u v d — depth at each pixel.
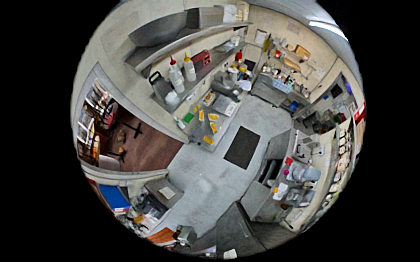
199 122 1.175
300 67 1.333
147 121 0.675
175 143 1.845
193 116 1.213
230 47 0.935
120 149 1.513
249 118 2.172
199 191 1.359
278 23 0.913
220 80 1.261
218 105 1.206
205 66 0.772
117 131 1.831
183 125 1.071
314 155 0.795
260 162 1.653
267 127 2.051
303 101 1.589
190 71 0.596
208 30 0.392
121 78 0.307
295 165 0.808
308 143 0.821
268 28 1.133
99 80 0.162
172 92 0.567
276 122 2.114
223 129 1.132
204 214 1.062
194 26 0.397
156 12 0.223
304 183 0.647
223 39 1.028
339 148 0.276
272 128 2.035
